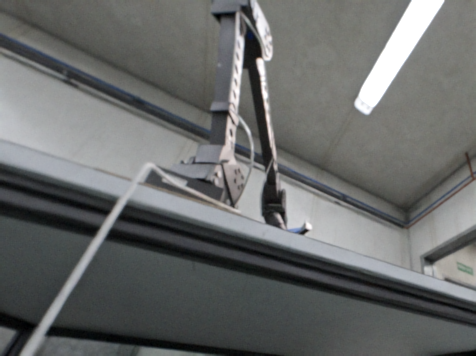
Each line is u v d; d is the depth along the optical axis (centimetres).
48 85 173.2
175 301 59.0
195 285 48.8
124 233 26.7
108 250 37.9
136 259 40.1
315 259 36.0
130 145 185.7
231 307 60.6
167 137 203.1
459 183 255.5
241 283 46.4
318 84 206.4
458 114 220.8
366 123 233.2
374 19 168.8
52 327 98.6
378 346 93.9
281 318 66.8
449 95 207.6
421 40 177.1
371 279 39.3
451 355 96.4
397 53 176.3
